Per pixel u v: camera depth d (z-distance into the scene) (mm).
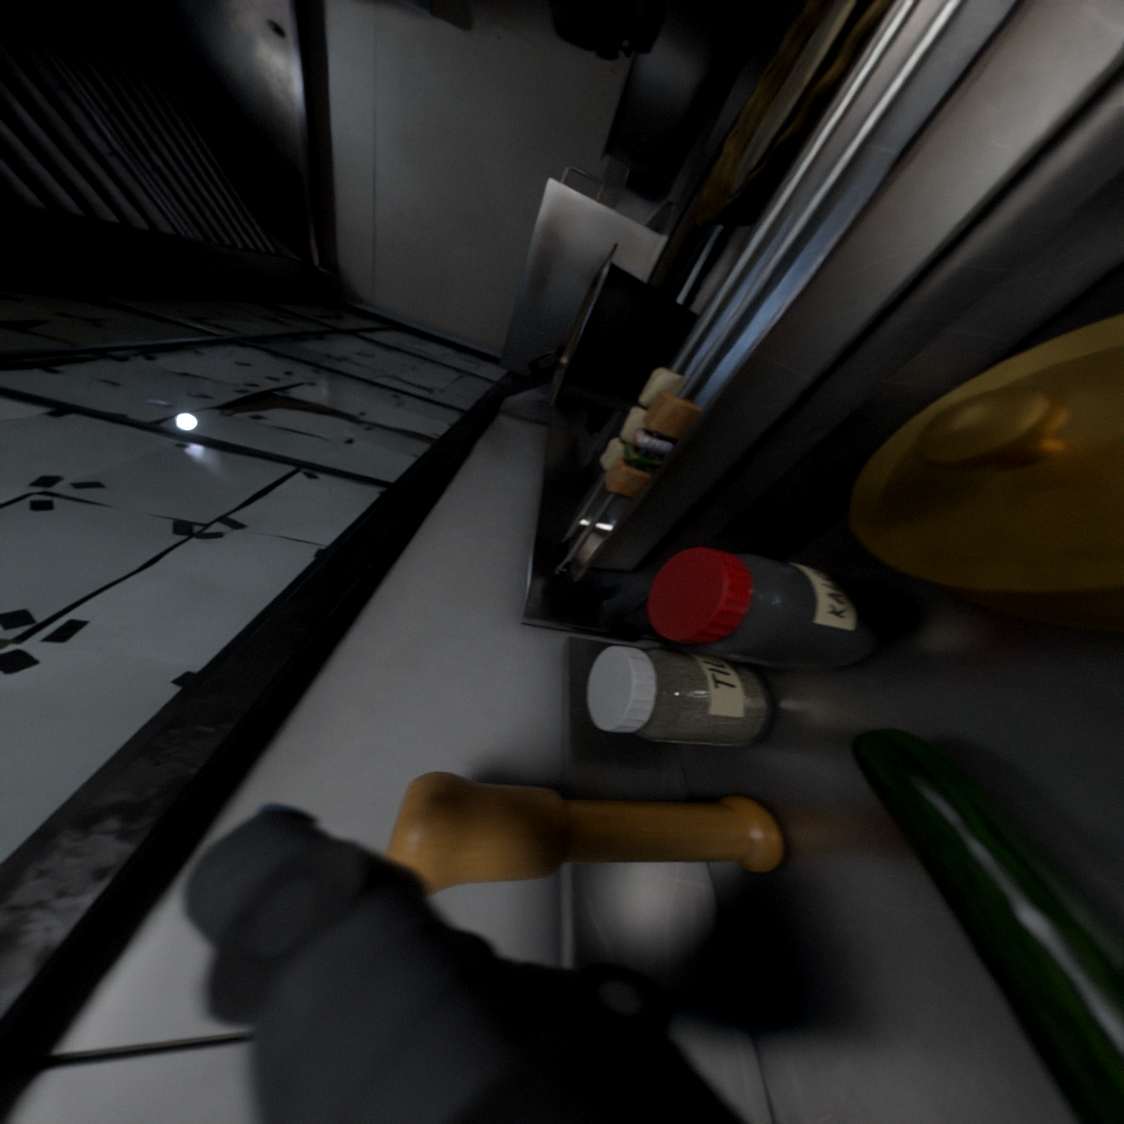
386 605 353
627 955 190
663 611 208
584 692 315
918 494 129
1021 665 141
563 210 940
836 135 213
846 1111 143
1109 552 88
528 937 202
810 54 263
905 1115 130
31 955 132
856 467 225
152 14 1129
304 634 266
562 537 531
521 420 1034
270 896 59
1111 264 147
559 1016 67
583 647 359
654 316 344
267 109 1275
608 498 327
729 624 170
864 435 208
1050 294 155
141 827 165
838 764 188
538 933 204
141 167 972
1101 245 142
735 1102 163
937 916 139
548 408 1270
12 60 761
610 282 321
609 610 414
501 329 1827
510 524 552
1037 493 99
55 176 808
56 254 781
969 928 110
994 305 158
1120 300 164
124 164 943
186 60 1141
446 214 1493
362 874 59
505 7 1126
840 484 247
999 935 103
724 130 701
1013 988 99
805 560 249
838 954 162
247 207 1296
